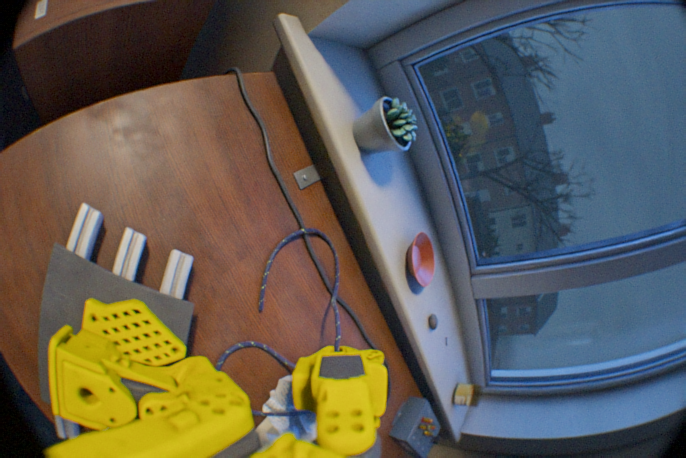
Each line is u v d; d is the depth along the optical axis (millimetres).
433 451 700
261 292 233
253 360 209
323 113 280
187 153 194
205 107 211
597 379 367
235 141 240
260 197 258
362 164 323
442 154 445
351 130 317
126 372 68
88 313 76
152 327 114
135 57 164
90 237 99
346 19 268
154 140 165
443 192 462
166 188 174
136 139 149
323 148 351
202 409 57
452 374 501
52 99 81
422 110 426
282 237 273
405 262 372
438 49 352
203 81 209
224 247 214
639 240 241
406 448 362
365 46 392
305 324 273
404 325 372
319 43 294
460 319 576
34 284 52
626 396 237
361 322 354
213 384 86
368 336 361
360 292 365
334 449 57
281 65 321
